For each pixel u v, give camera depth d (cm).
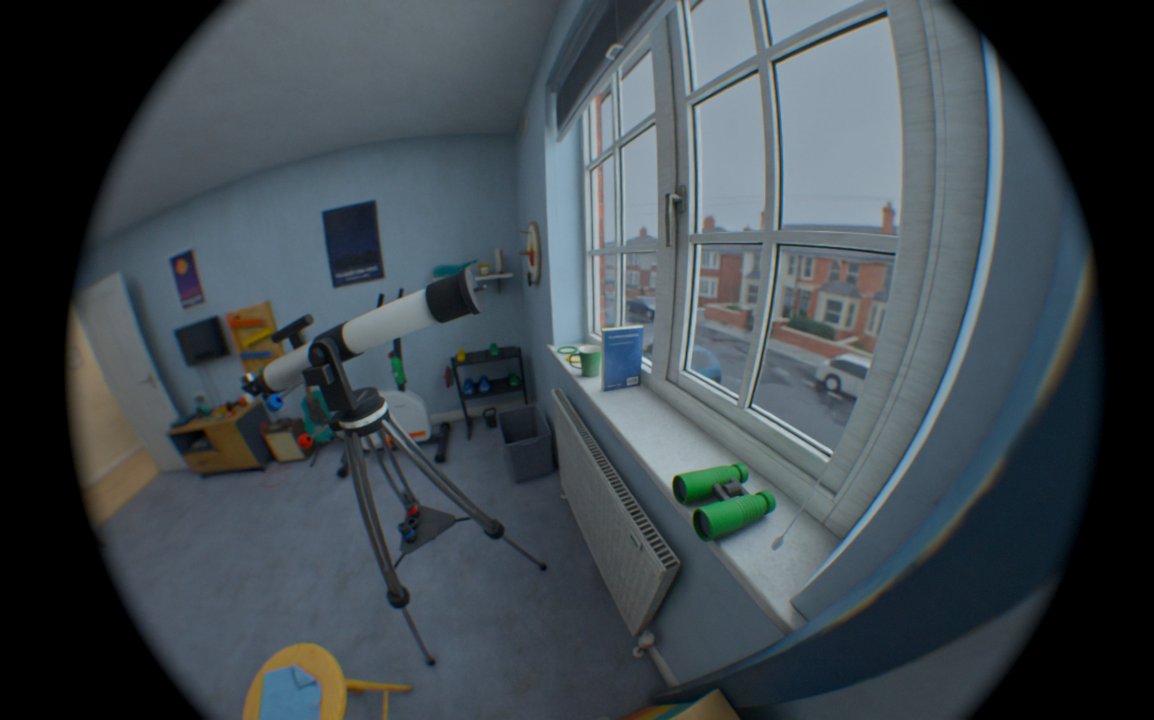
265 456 130.8
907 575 6.9
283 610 53.9
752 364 45.9
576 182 100.3
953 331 14.1
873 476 24.1
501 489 150.4
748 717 24.0
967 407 8.3
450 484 71.8
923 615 5.3
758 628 26.6
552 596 90.8
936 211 12.8
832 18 11.2
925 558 6.3
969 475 6.0
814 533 30.4
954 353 13.0
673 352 69.1
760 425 45.4
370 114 88.4
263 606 50.5
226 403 111.1
